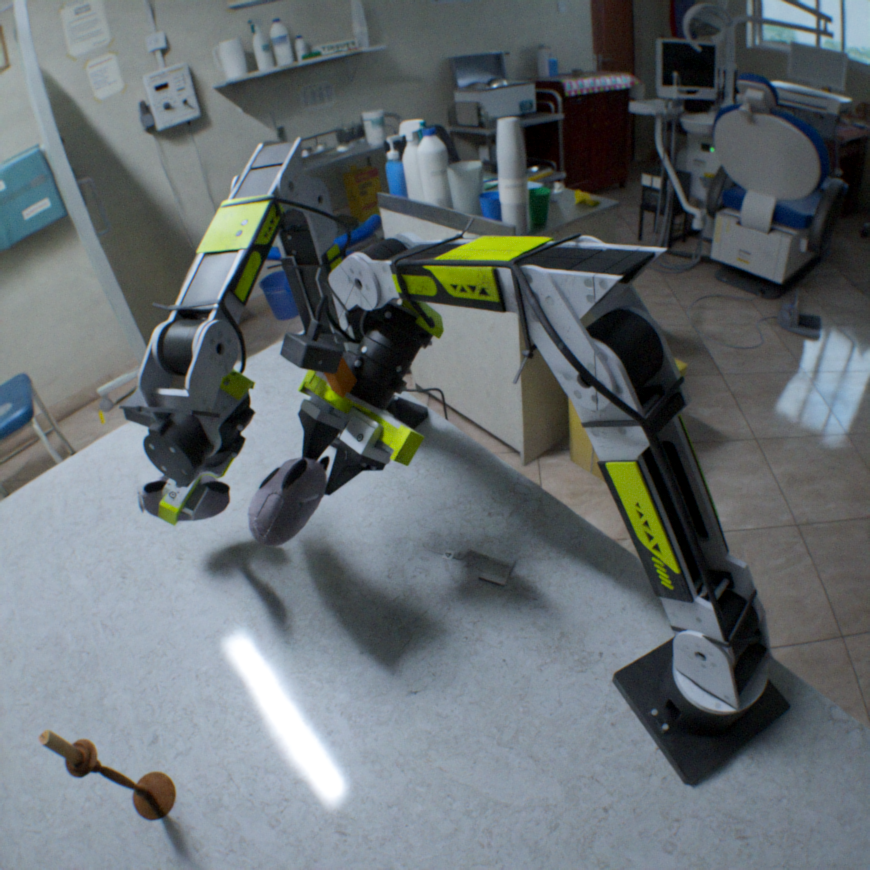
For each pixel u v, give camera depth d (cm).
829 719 46.5
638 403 33.7
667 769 46.7
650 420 33.3
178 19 184.7
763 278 267.0
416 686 57.1
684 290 264.5
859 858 34.7
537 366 162.0
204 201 245.6
